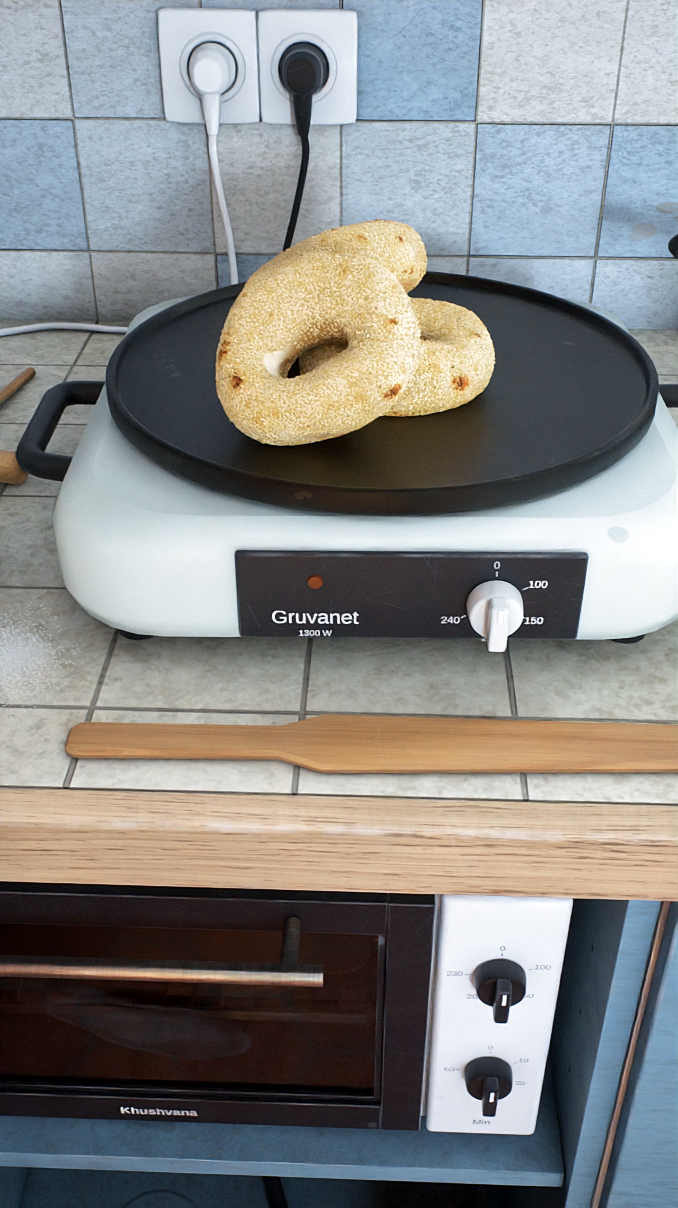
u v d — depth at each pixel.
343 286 0.608
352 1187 1.179
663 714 0.594
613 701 0.603
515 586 0.583
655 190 0.957
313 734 0.573
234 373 0.608
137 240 0.996
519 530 0.582
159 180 0.967
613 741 0.568
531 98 0.920
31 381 0.931
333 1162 0.820
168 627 0.606
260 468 0.605
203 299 0.797
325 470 0.603
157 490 0.610
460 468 0.605
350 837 0.529
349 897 0.688
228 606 0.596
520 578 0.581
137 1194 1.173
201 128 0.942
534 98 0.920
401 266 0.675
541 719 0.591
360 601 0.590
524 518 0.587
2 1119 0.846
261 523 0.585
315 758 0.558
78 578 0.607
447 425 0.646
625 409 0.663
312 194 0.969
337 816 0.534
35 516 0.757
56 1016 0.755
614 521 0.586
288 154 0.951
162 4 0.892
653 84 0.911
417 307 0.690
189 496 0.605
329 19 0.885
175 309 0.779
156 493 0.607
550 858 0.532
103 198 0.977
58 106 0.937
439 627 0.598
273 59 0.902
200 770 0.560
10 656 0.633
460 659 0.632
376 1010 0.748
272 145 0.948
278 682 0.616
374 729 0.576
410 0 0.884
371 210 0.974
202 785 0.552
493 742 0.568
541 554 0.574
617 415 0.657
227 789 0.549
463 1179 0.822
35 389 0.919
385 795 0.546
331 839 0.530
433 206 0.971
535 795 0.546
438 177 0.957
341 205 0.973
